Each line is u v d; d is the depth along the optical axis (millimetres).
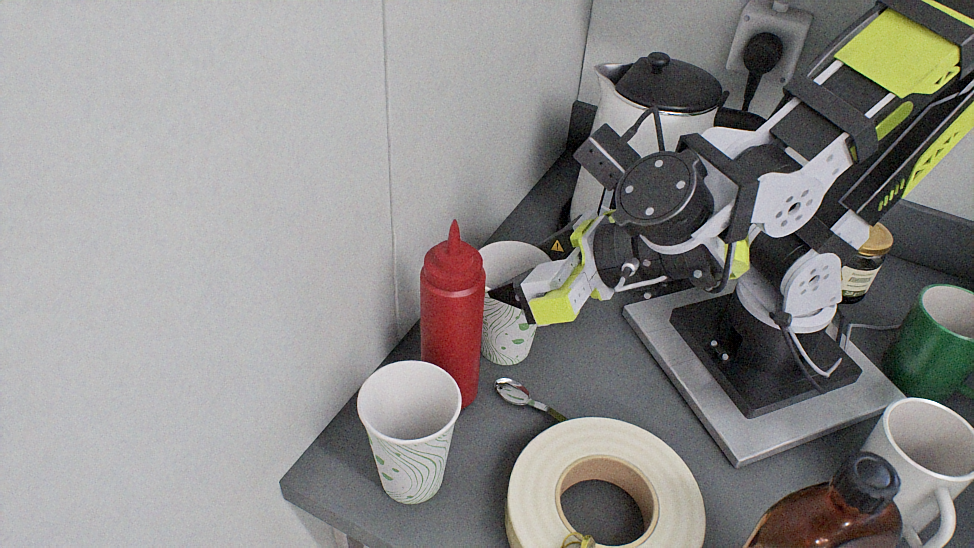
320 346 589
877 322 795
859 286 791
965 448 571
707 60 874
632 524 592
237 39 384
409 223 659
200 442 484
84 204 333
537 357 727
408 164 616
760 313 654
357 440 640
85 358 366
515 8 700
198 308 434
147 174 362
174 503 481
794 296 619
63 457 376
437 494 604
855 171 588
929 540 537
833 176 532
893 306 816
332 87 478
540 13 764
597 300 796
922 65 494
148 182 364
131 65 329
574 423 614
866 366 722
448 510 593
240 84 399
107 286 363
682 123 703
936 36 496
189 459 479
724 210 501
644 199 506
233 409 507
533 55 789
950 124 545
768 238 626
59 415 363
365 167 553
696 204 493
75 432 377
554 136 965
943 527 522
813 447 661
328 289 568
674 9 857
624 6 884
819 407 679
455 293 568
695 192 488
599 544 538
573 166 1000
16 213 303
